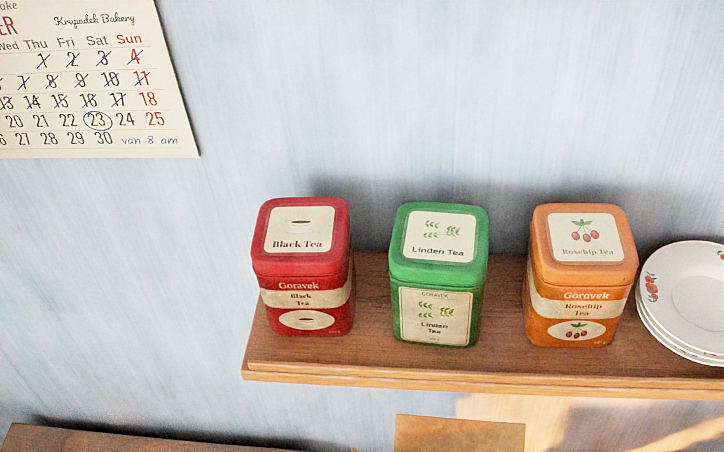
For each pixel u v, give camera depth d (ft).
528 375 2.020
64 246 2.655
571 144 2.033
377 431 3.512
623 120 1.946
